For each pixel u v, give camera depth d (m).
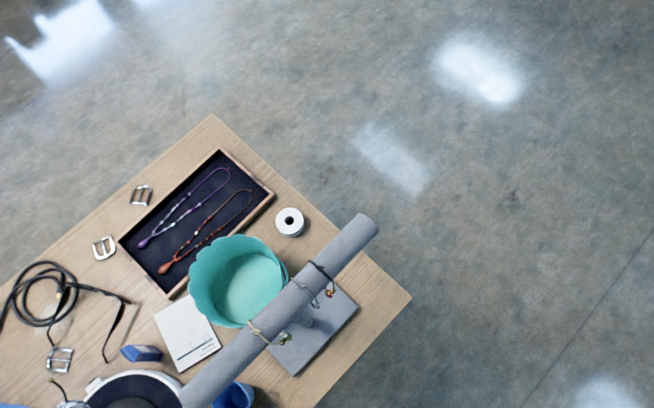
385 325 0.884
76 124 1.970
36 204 1.830
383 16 2.146
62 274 0.934
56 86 2.052
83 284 0.873
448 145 1.872
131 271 0.941
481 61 2.028
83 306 0.916
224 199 0.992
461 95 1.963
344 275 0.924
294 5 2.190
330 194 1.805
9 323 0.907
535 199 1.769
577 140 1.862
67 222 1.795
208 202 0.990
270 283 0.919
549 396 1.502
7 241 1.773
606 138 1.862
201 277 0.862
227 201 0.986
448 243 1.713
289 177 1.839
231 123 1.945
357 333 0.879
